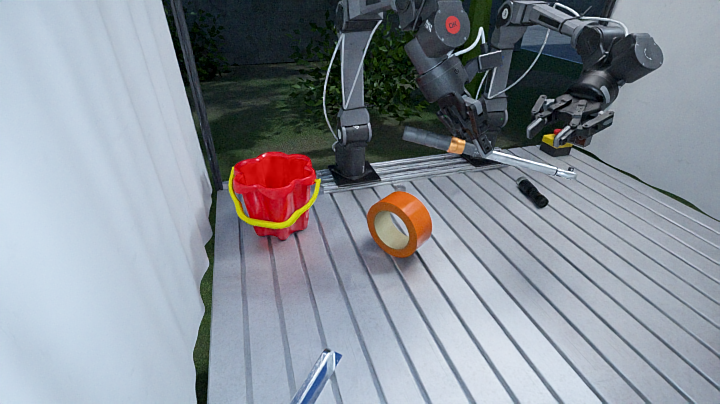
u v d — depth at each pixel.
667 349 0.579
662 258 0.767
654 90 0.993
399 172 1.069
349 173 0.997
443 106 0.611
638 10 1.010
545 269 0.734
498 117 1.049
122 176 0.374
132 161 0.403
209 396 0.505
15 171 0.203
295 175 0.849
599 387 0.523
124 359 0.304
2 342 0.171
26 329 0.201
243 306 0.657
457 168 1.071
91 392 0.259
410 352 0.568
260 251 0.770
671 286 0.698
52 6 0.282
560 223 0.872
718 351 0.577
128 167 0.391
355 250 0.795
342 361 0.553
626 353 0.571
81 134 0.300
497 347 0.578
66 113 0.283
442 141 0.605
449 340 0.588
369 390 0.515
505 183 1.038
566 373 0.541
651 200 0.969
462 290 0.682
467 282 0.709
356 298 0.661
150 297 0.398
